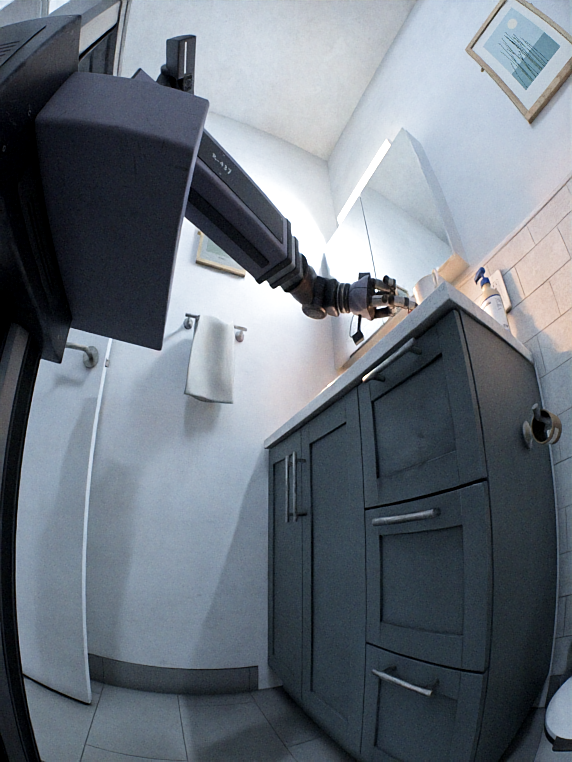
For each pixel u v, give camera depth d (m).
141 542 0.908
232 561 1.025
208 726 0.602
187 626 0.872
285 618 0.854
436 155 1.037
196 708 0.689
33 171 0.183
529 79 0.498
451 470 0.391
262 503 1.149
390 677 0.354
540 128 0.515
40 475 0.675
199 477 1.079
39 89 0.139
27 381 0.305
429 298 0.458
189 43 0.598
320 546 0.735
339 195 1.923
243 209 0.467
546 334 0.563
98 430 0.960
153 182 0.242
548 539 0.408
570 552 0.381
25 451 0.671
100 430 0.963
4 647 0.155
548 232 0.544
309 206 1.873
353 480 0.637
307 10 1.244
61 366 0.806
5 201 0.149
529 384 0.537
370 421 0.611
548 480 0.472
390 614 0.452
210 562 0.991
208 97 1.729
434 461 0.428
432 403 0.460
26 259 0.216
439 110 0.999
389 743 0.335
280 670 0.802
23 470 0.650
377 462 0.576
